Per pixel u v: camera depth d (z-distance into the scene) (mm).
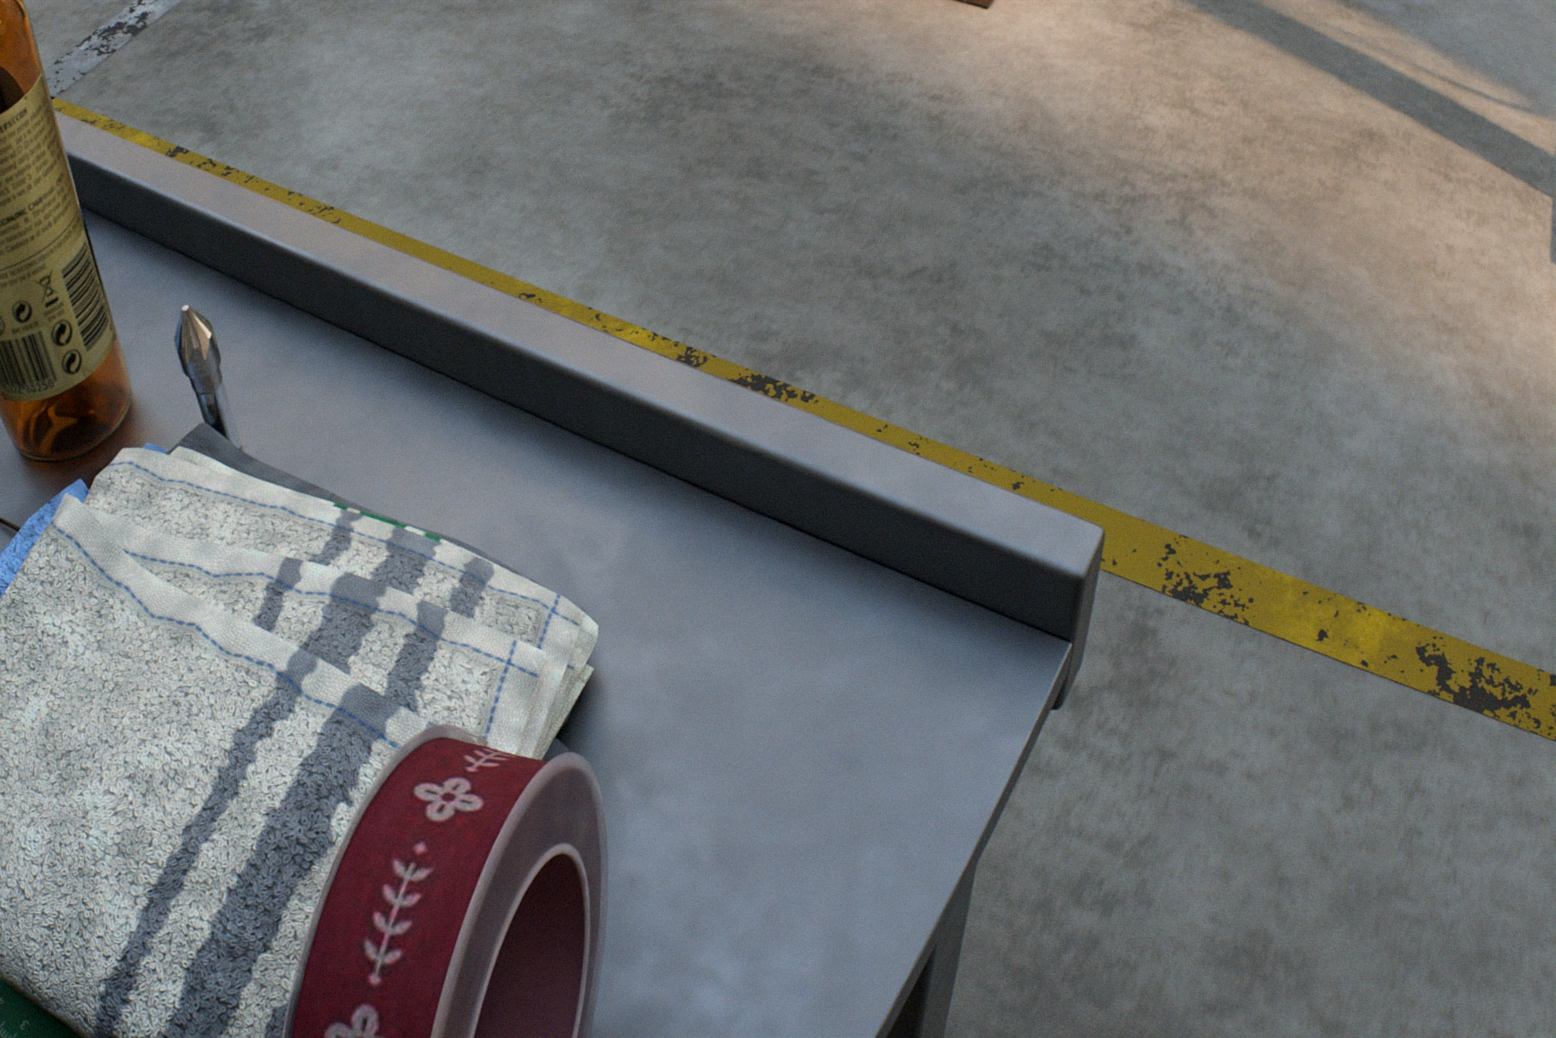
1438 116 1973
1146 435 1605
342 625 343
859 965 315
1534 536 1381
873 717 367
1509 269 1705
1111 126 2046
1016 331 1761
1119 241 1859
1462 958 1052
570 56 2343
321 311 510
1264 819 1219
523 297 1922
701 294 1885
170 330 517
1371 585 1389
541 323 461
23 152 416
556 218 2038
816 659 383
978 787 346
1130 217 1891
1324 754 1254
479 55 2380
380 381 485
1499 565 1365
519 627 364
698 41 2332
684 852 345
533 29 2419
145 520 377
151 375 500
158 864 295
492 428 463
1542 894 1070
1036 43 2226
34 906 292
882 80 2194
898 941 318
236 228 519
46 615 337
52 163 428
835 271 1886
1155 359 1691
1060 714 1354
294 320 513
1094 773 1297
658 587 408
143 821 301
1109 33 2227
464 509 439
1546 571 1342
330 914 229
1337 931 1113
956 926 480
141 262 549
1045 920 1193
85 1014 280
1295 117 2012
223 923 289
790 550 412
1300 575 1419
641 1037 309
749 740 367
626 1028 311
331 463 459
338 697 324
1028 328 1762
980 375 1715
